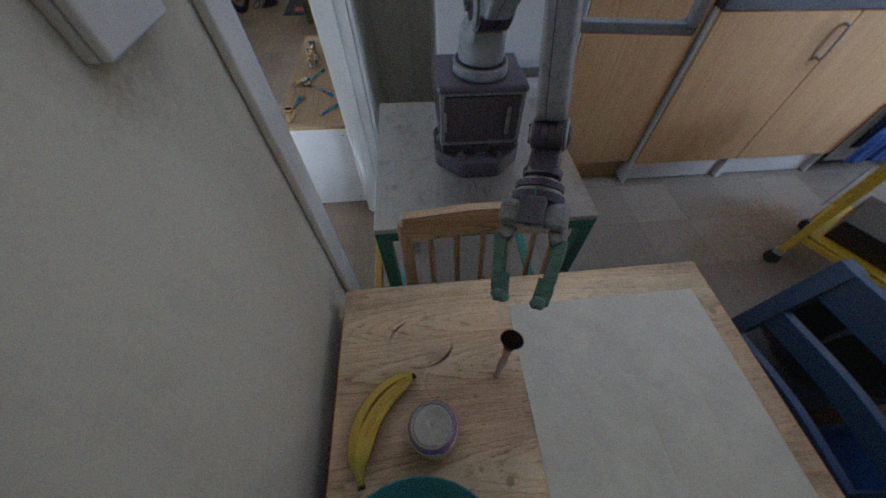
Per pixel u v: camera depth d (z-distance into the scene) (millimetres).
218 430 295
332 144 1513
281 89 2477
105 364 200
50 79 182
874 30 1365
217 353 302
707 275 1589
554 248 408
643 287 669
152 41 256
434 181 833
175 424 248
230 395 315
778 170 2073
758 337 882
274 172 445
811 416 1056
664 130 1659
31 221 168
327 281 630
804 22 1306
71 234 187
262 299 388
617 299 649
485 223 686
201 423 275
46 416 168
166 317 248
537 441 502
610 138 1705
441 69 730
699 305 647
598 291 660
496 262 430
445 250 1634
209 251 302
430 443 399
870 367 829
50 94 182
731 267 1621
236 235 346
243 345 343
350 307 625
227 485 301
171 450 243
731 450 501
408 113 1009
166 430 240
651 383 556
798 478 482
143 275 231
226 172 337
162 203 253
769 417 530
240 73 357
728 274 1596
